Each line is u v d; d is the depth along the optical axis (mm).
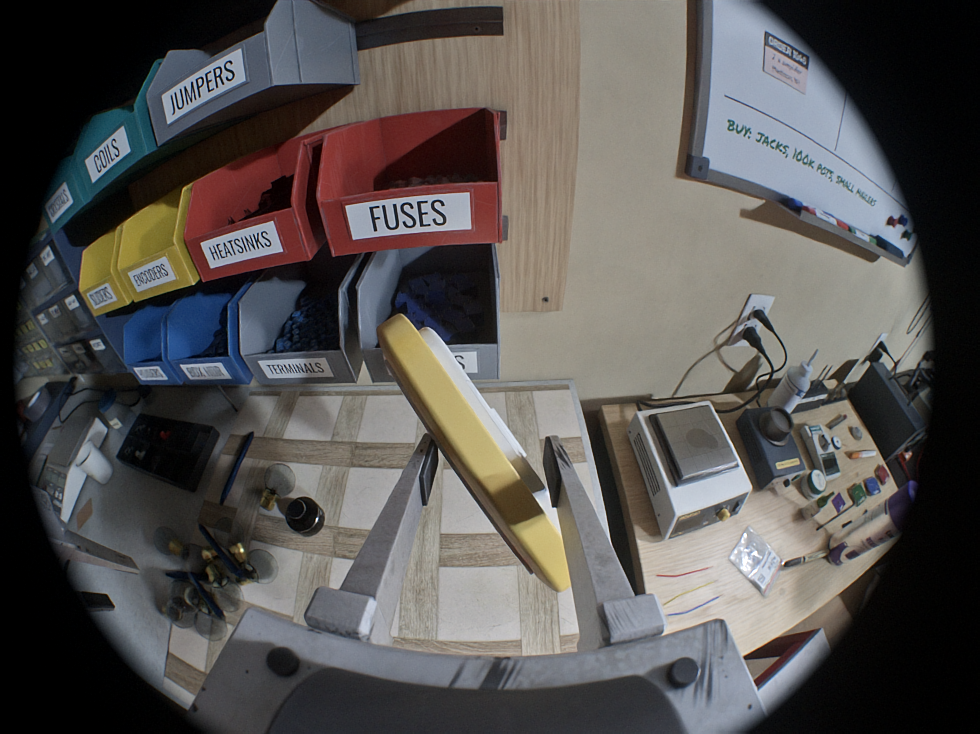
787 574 274
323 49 144
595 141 285
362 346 243
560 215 338
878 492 284
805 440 431
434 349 150
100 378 552
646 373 531
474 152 282
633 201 330
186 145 202
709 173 278
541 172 304
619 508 478
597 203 336
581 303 435
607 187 321
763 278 383
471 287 325
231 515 358
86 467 303
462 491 399
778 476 360
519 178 310
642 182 312
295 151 264
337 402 513
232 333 247
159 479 378
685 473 371
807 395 456
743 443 468
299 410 502
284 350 277
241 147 256
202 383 273
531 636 264
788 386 436
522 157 294
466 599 300
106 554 100
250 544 331
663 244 366
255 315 263
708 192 307
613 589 64
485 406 144
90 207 161
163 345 248
